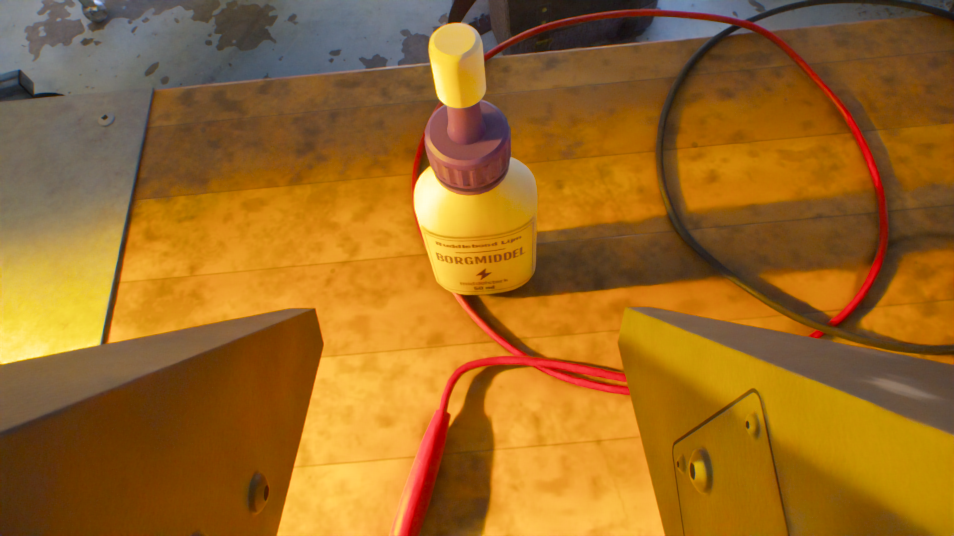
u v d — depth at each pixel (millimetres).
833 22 1477
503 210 202
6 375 61
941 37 308
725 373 78
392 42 1524
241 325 99
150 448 62
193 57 1537
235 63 1521
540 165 288
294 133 303
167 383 65
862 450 51
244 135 304
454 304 260
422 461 223
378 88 313
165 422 65
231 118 309
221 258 275
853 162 279
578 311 256
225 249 277
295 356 113
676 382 97
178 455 68
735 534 75
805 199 273
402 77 315
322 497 229
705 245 265
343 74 318
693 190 277
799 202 272
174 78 1510
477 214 201
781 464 64
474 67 153
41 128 311
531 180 209
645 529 219
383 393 245
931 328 245
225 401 81
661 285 259
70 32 1598
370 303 262
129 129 308
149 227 284
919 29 311
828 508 56
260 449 94
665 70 308
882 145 282
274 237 278
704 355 85
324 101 311
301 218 282
